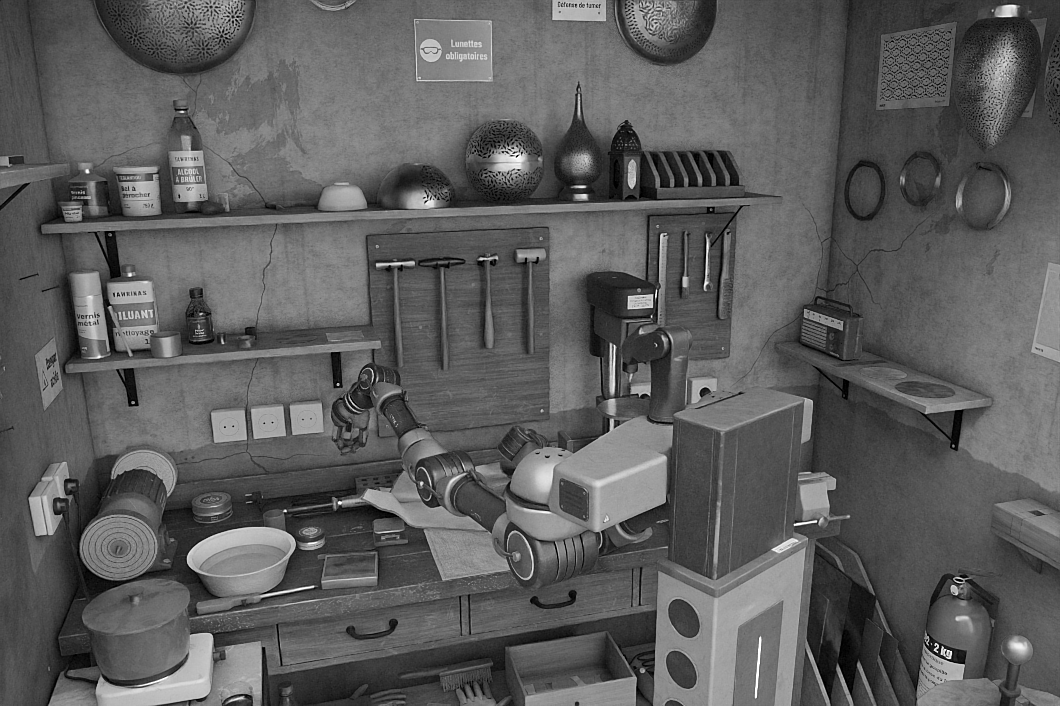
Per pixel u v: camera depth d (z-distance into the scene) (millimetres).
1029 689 1894
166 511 2252
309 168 2160
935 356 2246
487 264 2298
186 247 2126
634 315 2181
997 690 1893
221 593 1811
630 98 2345
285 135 2124
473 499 1553
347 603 1840
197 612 1762
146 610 1544
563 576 1347
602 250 2436
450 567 1945
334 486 2368
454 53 2183
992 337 2055
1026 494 1995
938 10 2126
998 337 2038
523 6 2203
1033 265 1923
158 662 1539
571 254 2413
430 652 2616
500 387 2437
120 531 1757
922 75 2199
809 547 2206
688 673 1338
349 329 2245
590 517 1208
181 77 2025
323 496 2324
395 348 2292
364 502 2174
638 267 2480
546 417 2501
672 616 1342
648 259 2466
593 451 1301
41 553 1665
